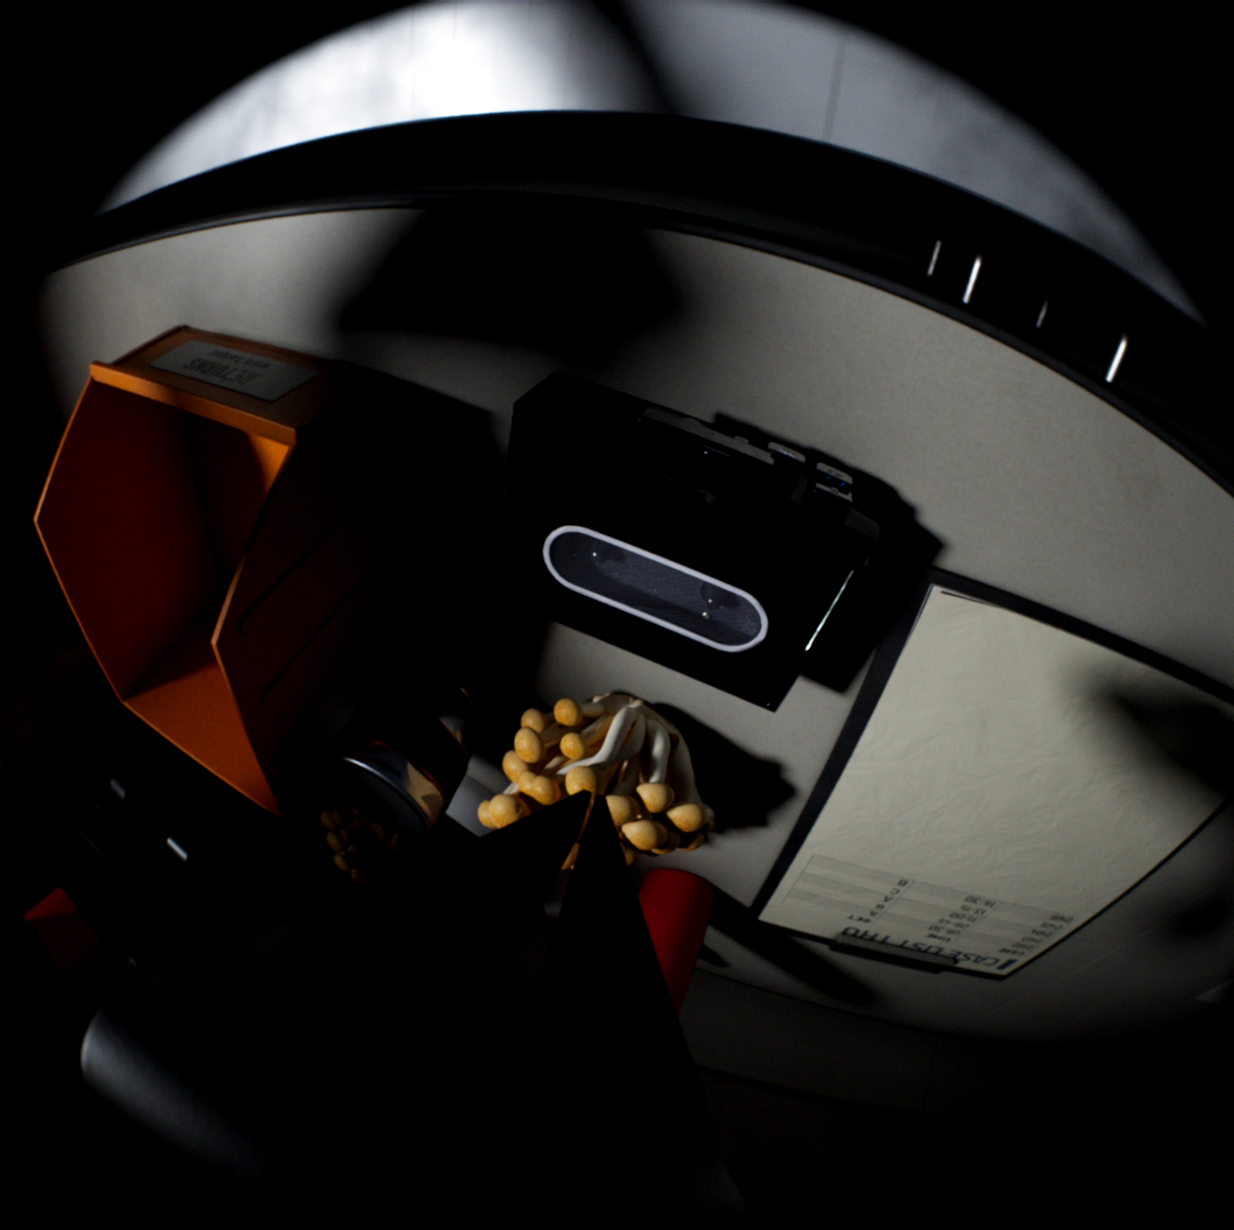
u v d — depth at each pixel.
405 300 0.187
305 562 0.216
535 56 0.136
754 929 0.437
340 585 0.254
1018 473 0.156
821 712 0.260
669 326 0.169
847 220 0.562
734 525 0.178
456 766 0.295
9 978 0.170
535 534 0.207
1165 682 0.170
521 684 0.322
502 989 0.506
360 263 0.179
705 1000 0.519
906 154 0.128
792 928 0.407
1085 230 0.116
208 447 0.271
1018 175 0.115
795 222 0.347
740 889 0.398
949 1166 0.411
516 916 0.076
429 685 0.300
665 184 0.452
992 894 0.300
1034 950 0.329
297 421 0.186
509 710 0.343
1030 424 0.143
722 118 0.141
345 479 0.218
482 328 0.188
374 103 0.159
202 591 0.347
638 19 0.117
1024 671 0.199
